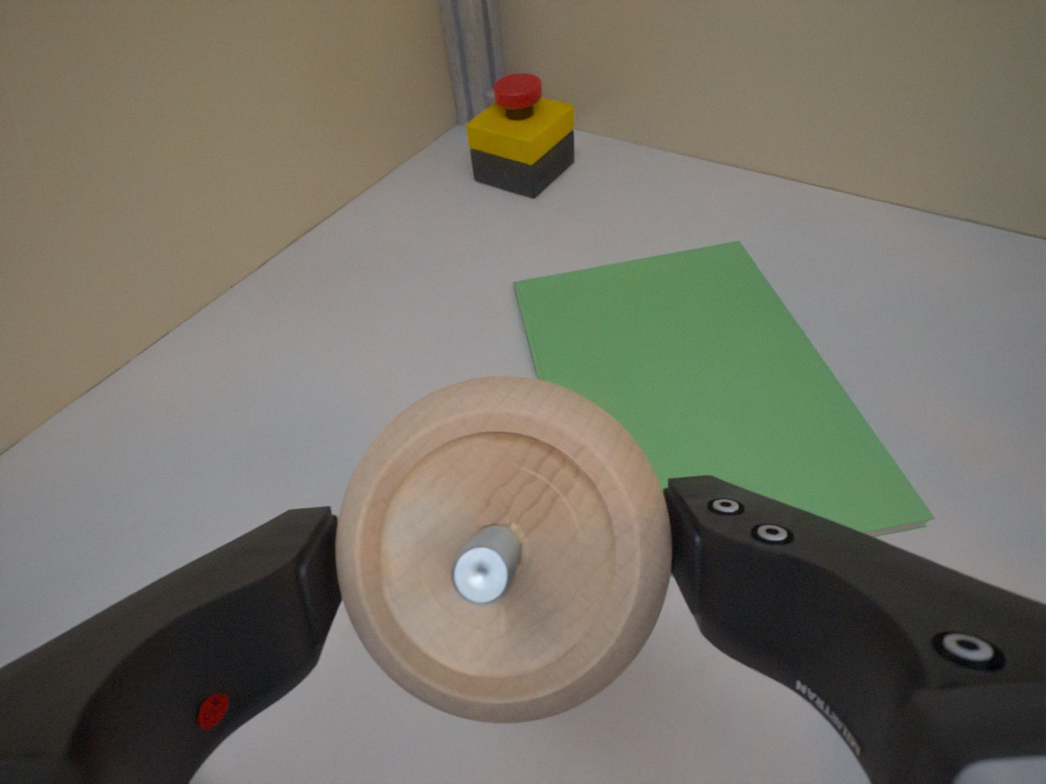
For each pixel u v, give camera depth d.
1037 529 0.276
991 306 0.368
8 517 0.340
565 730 0.243
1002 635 0.061
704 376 0.342
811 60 0.411
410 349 0.396
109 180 0.360
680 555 0.101
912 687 0.061
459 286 0.433
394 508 0.094
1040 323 0.355
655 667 0.254
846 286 0.392
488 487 0.094
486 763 0.238
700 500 0.099
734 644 0.090
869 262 0.405
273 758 0.247
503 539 0.079
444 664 0.089
